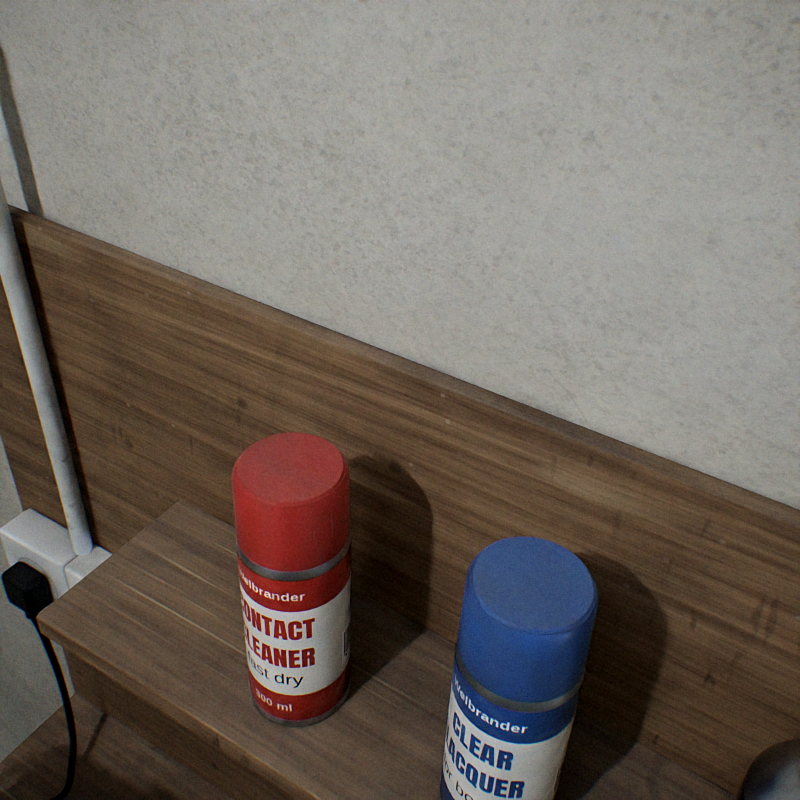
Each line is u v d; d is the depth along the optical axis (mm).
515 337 491
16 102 620
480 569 431
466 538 569
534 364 493
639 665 541
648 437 477
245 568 503
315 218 527
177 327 621
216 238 582
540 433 491
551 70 406
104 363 693
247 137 524
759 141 374
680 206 405
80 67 569
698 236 407
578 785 551
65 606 643
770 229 389
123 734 1049
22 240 667
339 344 545
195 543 695
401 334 536
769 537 446
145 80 545
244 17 482
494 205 456
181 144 556
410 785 546
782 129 367
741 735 525
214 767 975
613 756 567
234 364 607
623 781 554
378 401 549
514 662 415
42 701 1226
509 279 474
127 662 608
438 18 423
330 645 540
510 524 540
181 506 727
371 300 535
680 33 370
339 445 591
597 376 475
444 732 574
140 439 722
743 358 426
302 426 602
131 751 1033
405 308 524
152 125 561
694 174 395
